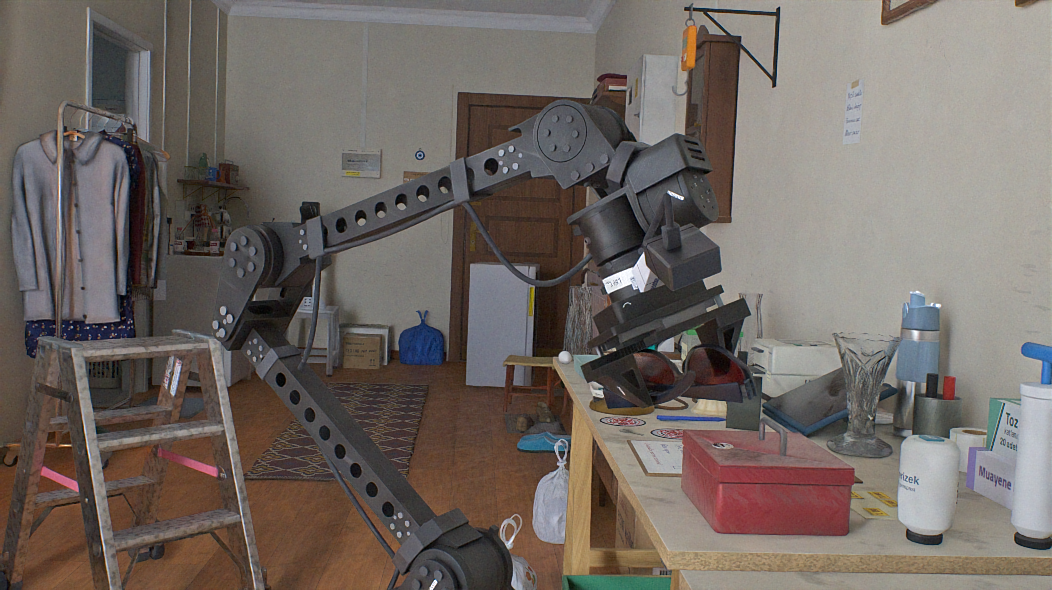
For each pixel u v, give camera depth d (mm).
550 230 7865
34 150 4137
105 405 5001
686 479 1322
